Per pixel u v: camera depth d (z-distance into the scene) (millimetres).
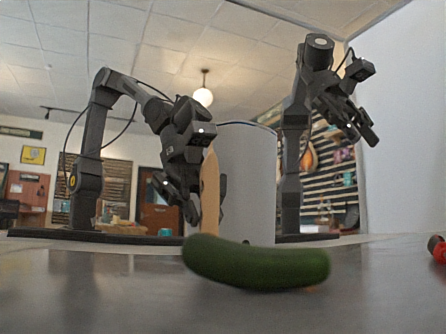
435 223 938
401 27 1190
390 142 1178
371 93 1307
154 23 2919
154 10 2717
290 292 257
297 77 767
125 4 2586
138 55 3500
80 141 6035
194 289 263
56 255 367
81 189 670
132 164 6508
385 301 203
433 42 1043
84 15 2660
